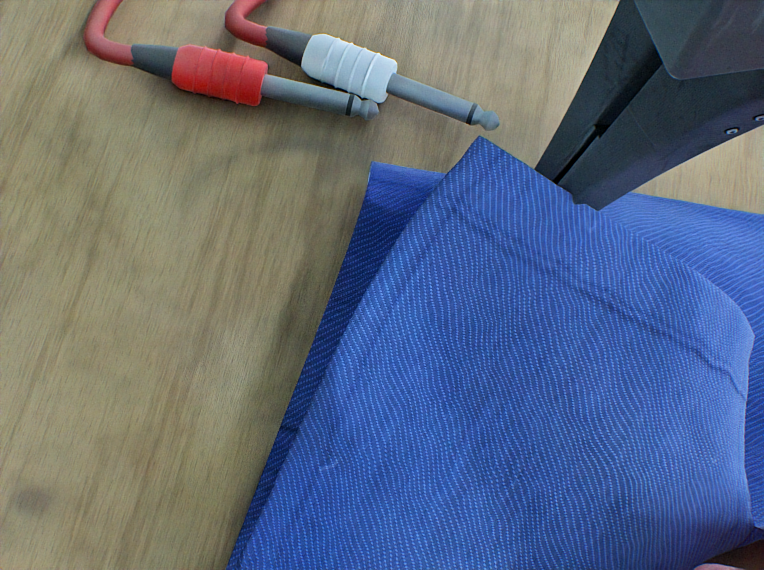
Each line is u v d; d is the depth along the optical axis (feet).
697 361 1.395
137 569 1.387
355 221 1.609
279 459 1.439
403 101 1.699
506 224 1.350
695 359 1.395
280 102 1.683
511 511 1.315
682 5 0.838
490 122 1.658
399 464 1.299
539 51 1.757
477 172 1.340
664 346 1.383
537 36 1.768
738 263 1.574
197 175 1.622
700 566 1.292
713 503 1.382
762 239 1.620
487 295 1.349
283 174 1.633
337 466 1.280
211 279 1.556
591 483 1.338
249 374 1.503
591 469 1.340
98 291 1.537
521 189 1.349
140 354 1.504
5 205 1.581
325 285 1.565
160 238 1.576
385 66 1.666
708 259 1.556
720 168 1.691
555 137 1.372
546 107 1.714
